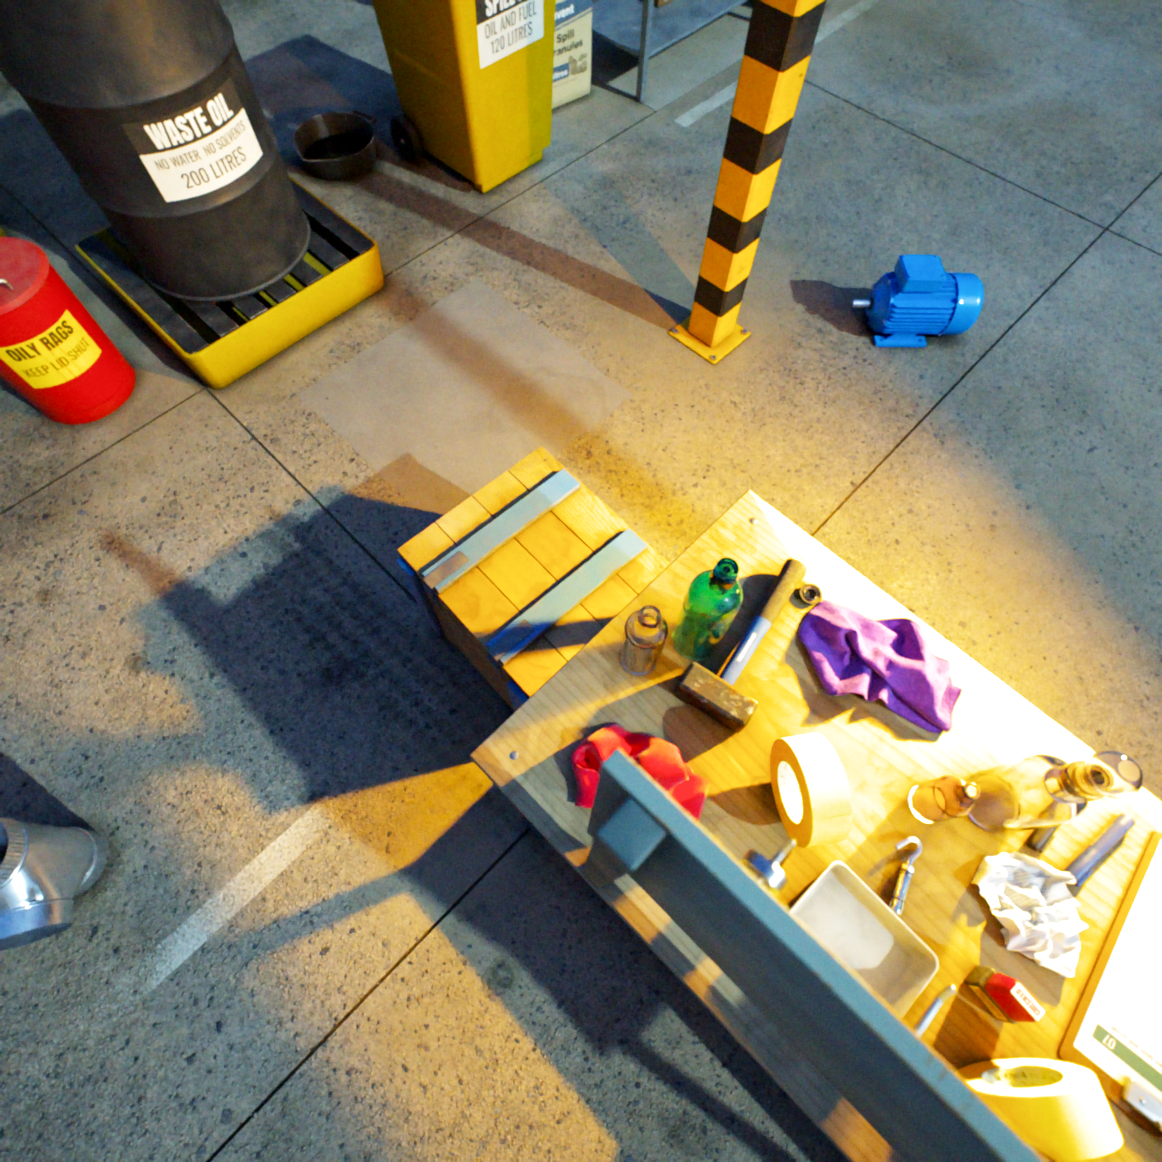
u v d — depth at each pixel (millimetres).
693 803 865
